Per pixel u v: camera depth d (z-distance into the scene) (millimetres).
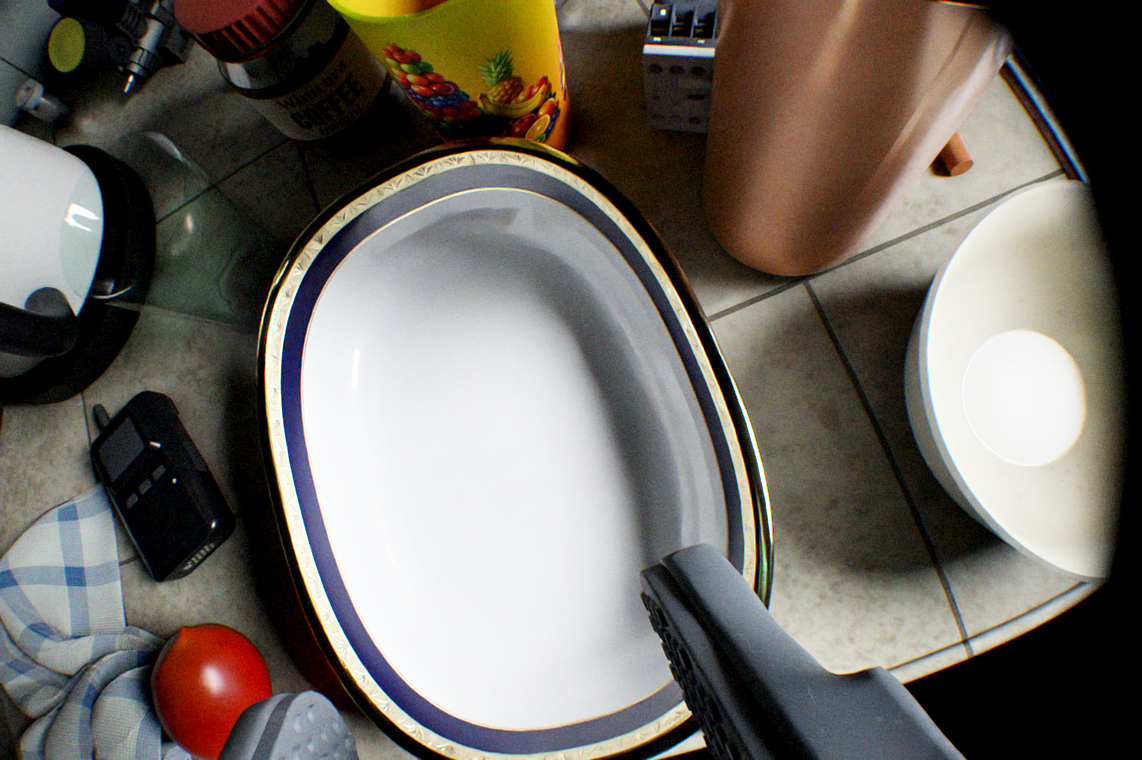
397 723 213
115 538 345
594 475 248
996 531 157
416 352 282
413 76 207
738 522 194
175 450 307
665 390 231
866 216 180
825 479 231
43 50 399
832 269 240
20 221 288
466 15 175
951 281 193
